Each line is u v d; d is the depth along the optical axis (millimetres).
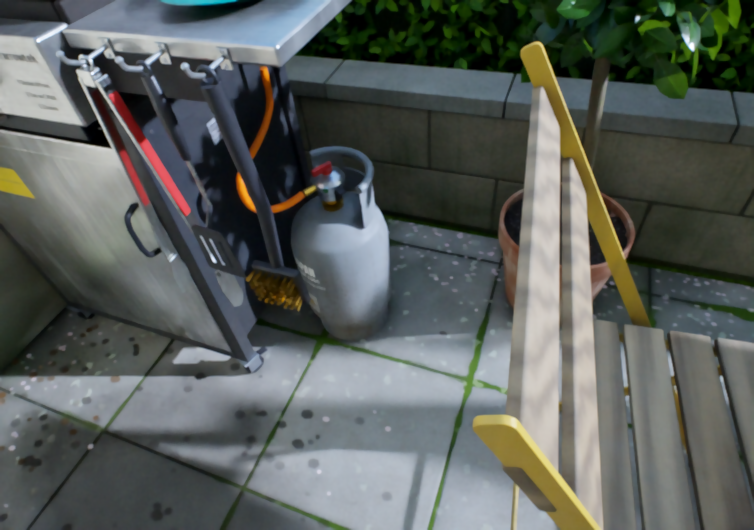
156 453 1107
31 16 618
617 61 765
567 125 529
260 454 1084
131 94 707
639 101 1129
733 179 1130
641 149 1158
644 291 1301
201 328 1119
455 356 1214
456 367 1192
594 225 616
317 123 1459
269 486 1034
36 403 1226
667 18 688
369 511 982
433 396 1144
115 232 938
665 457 577
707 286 1294
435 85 1269
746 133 1040
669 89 740
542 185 407
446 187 1454
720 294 1273
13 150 859
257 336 1311
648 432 599
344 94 1339
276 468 1059
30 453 1134
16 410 1217
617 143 1169
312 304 1194
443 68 1332
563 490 250
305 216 1061
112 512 1025
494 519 952
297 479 1039
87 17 609
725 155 1098
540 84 504
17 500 1060
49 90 622
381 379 1188
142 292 1095
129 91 650
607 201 1175
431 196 1501
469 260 1435
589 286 478
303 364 1237
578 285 438
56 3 588
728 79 1164
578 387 363
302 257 1065
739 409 609
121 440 1136
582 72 1342
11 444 1154
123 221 897
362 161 1020
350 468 1045
